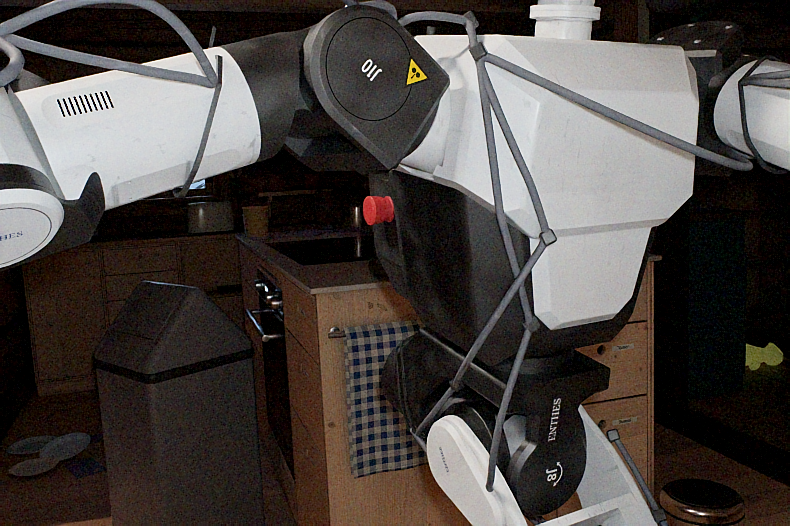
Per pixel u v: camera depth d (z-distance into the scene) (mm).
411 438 1647
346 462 1660
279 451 2467
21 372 3868
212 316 2166
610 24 3297
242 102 503
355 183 4699
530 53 574
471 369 736
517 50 570
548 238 582
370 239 2698
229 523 2251
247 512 2301
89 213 458
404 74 554
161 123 475
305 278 1742
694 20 3250
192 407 2131
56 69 4064
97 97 465
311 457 1839
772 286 4923
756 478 2591
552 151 578
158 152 479
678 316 3256
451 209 631
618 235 655
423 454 1661
